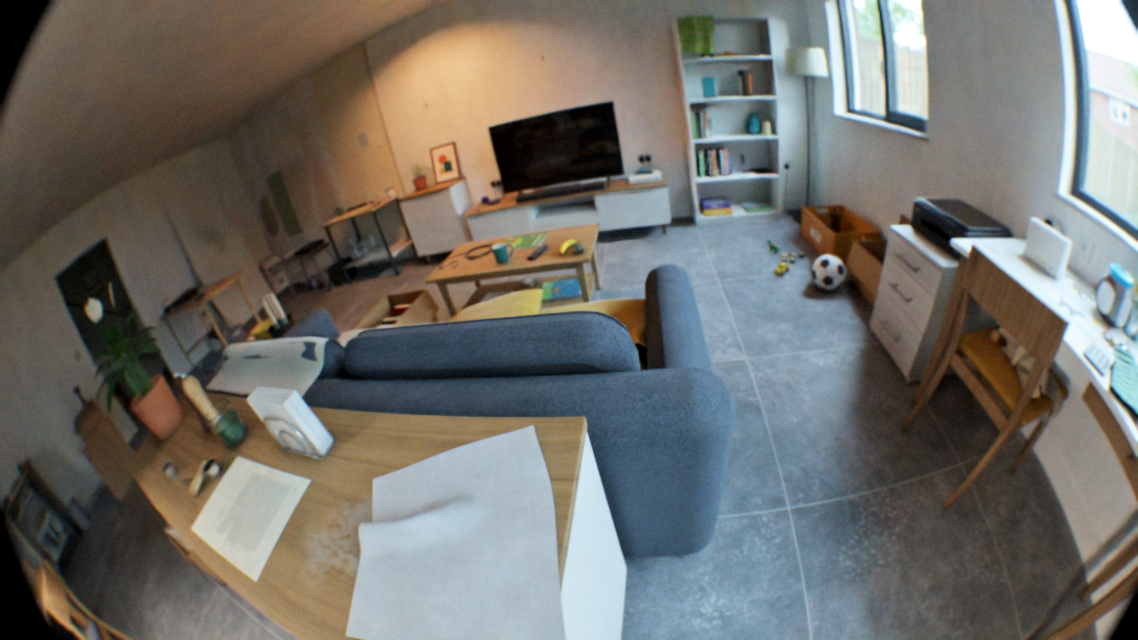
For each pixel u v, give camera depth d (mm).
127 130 1104
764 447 1254
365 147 3390
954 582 546
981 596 442
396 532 376
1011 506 600
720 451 605
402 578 338
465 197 3488
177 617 584
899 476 952
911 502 852
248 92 2361
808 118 2483
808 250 2478
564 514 401
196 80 1401
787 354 1642
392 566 352
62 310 1013
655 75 2792
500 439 518
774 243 2665
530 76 2913
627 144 3170
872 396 1287
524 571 343
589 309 1412
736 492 1131
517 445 504
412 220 3384
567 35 2676
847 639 590
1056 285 501
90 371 1377
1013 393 590
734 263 2502
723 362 1699
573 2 2499
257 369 934
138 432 1895
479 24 2658
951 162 1206
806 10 2188
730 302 2108
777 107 2512
